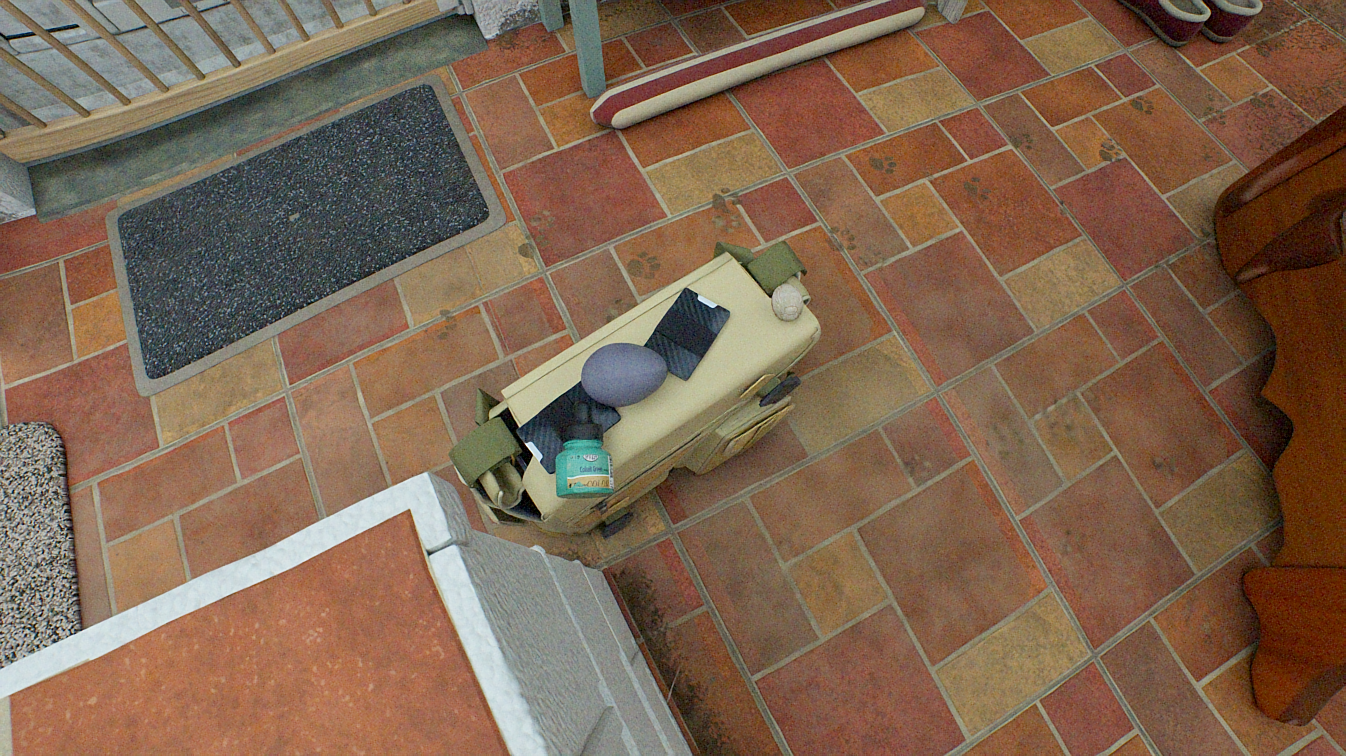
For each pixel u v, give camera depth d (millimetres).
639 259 949
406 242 946
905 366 899
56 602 746
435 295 923
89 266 933
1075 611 780
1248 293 900
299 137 1022
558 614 362
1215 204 1027
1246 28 1189
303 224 957
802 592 788
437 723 184
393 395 867
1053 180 1031
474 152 1014
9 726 181
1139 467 852
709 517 820
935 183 1017
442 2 1033
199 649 188
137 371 866
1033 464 851
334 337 896
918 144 1045
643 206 983
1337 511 703
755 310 613
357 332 900
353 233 952
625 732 378
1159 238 996
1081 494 836
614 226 969
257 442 837
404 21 1031
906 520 822
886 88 1091
